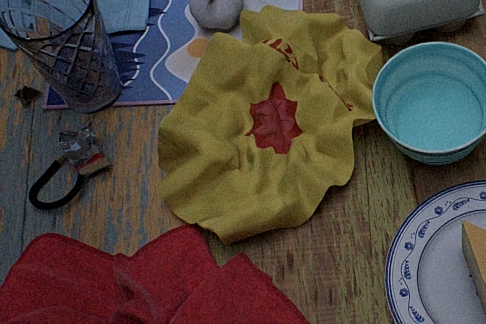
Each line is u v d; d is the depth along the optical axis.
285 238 0.897
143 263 0.881
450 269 0.870
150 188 0.926
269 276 0.877
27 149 0.951
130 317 0.842
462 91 0.930
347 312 0.862
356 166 0.928
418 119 0.937
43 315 0.822
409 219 0.885
